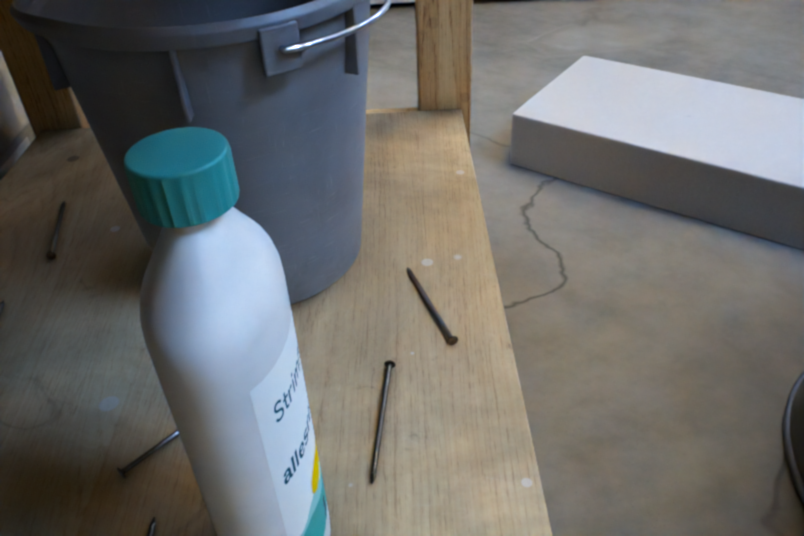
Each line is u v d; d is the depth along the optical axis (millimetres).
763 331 902
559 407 819
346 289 605
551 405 822
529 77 1551
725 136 1105
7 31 798
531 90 1498
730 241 1054
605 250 1050
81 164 799
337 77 488
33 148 835
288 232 538
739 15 1795
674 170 1082
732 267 1006
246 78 442
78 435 492
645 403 818
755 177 1014
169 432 491
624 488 731
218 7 626
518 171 1239
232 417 280
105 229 693
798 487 715
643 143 1098
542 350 893
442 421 488
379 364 533
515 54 1657
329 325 570
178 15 617
